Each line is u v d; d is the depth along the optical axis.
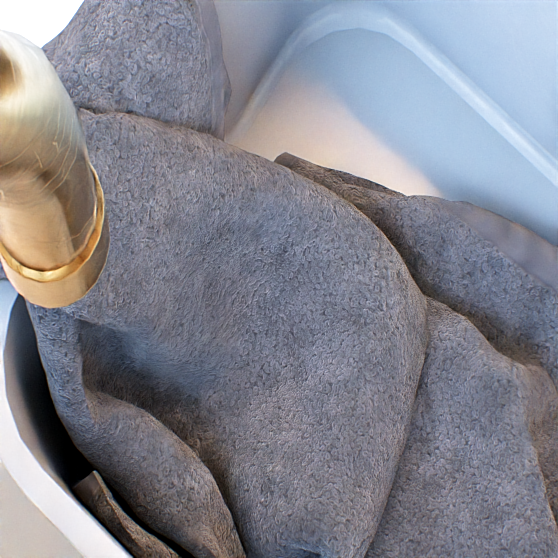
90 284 0.380
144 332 0.740
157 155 0.725
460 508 0.800
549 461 0.817
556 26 0.785
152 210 0.723
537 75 0.824
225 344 0.794
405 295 0.799
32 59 0.303
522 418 0.797
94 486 0.756
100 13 0.734
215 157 0.749
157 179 0.725
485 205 0.864
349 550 0.767
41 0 0.884
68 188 0.332
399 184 0.865
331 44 0.879
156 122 0.730
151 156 0.723
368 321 0.788
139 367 0.782
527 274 0.832
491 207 0.863
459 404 0.810
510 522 0.788
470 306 0.841
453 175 0.866
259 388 0.804
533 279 0.831
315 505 0.767
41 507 0.699
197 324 0.771
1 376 0.710
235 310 0.789
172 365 0.777
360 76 0.876
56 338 0.715
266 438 0.791
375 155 0.868
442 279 0.840
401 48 0.880
